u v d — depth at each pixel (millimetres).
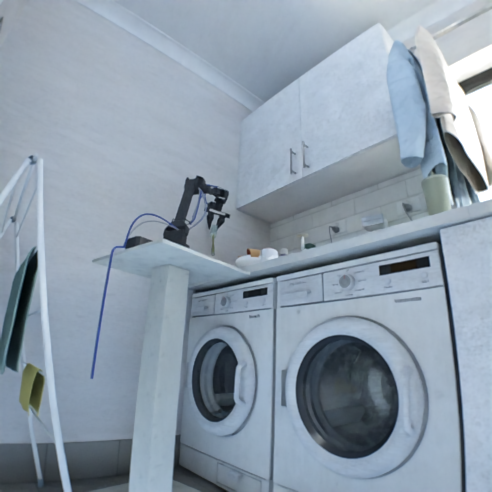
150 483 904
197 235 1844
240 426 1181
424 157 1026
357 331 892
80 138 1491
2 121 1256
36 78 1391
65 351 1249
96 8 1683
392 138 1352
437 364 751
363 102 1500
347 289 986
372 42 1545
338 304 1016
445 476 661
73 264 1351
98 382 1306
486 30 1410
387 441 751
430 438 713
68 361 1247
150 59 1893
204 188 1422
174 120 1918
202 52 2049
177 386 1063
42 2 1469
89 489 1070
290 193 1862
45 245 1288
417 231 846
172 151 1857
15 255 1152
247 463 1118
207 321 1531
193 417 1426
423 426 740
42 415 1131
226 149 2171
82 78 1558
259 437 1111
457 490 631
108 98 1640
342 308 1001
